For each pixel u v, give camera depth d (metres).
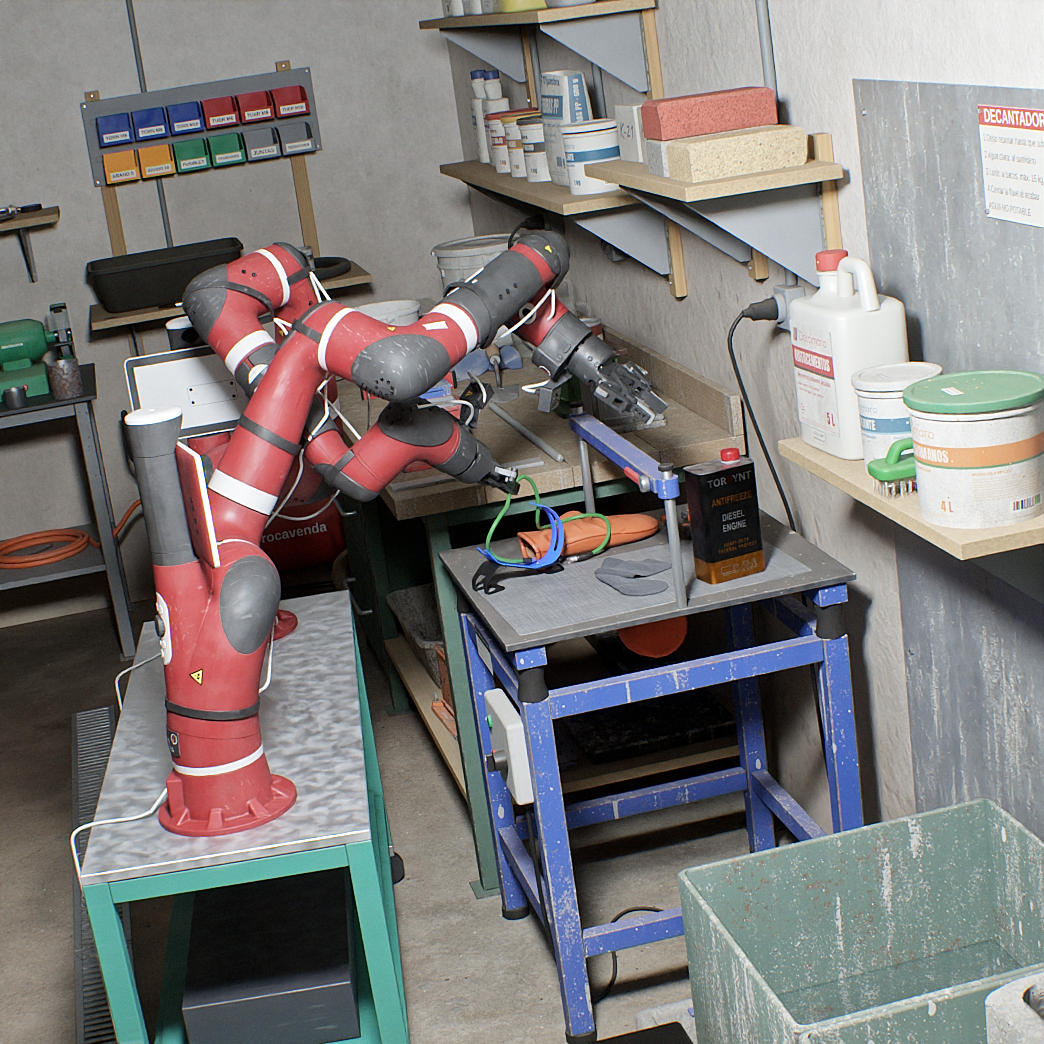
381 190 6.174
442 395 4.096
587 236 4.806
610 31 3.906
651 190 3.141
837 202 3.121
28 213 5.835
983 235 2.611
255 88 5.976
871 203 2.976
